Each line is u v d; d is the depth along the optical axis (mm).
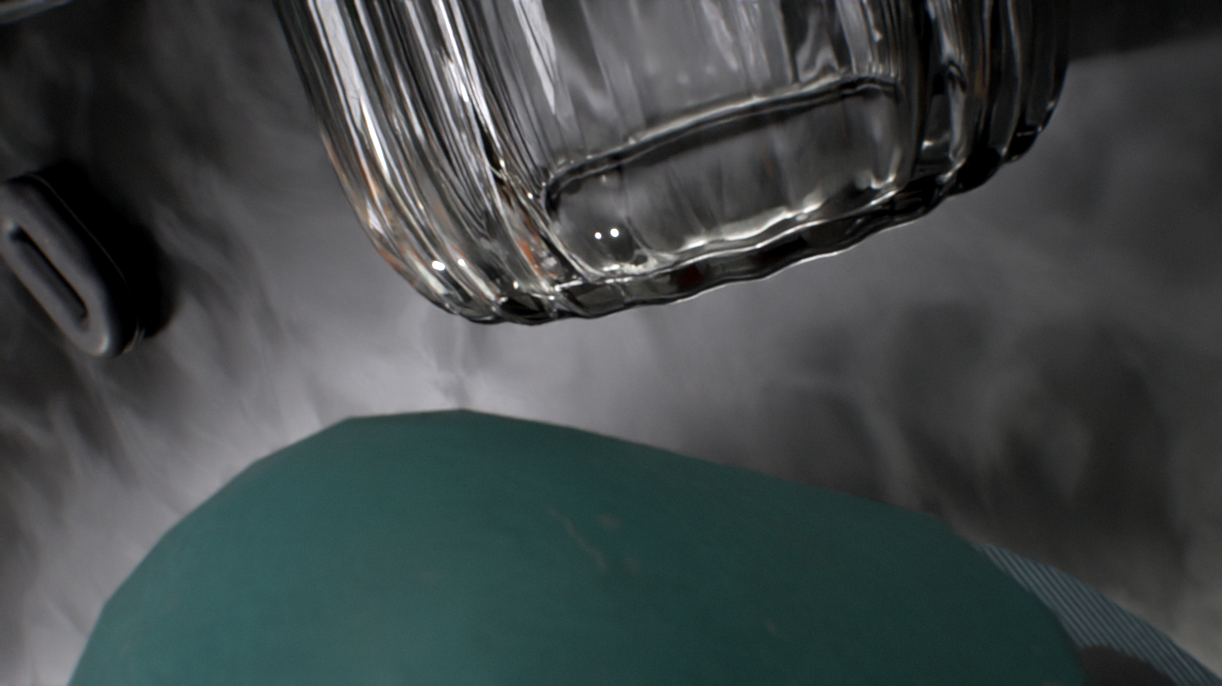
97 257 325
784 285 236
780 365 241
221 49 292
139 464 352
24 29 325
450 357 283
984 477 226
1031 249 211
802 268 233
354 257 289
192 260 317
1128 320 206
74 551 380
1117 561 218
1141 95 196
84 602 385
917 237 220
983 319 218
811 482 245
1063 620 54
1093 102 200
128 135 316
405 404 294
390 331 290
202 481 339
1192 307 201
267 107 290
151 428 344
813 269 232
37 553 390
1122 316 207
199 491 341
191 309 322
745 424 249
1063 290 210
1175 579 214
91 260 325
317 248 294
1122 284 205
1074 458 217
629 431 263
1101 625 55
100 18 310
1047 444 219
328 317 298
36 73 328
